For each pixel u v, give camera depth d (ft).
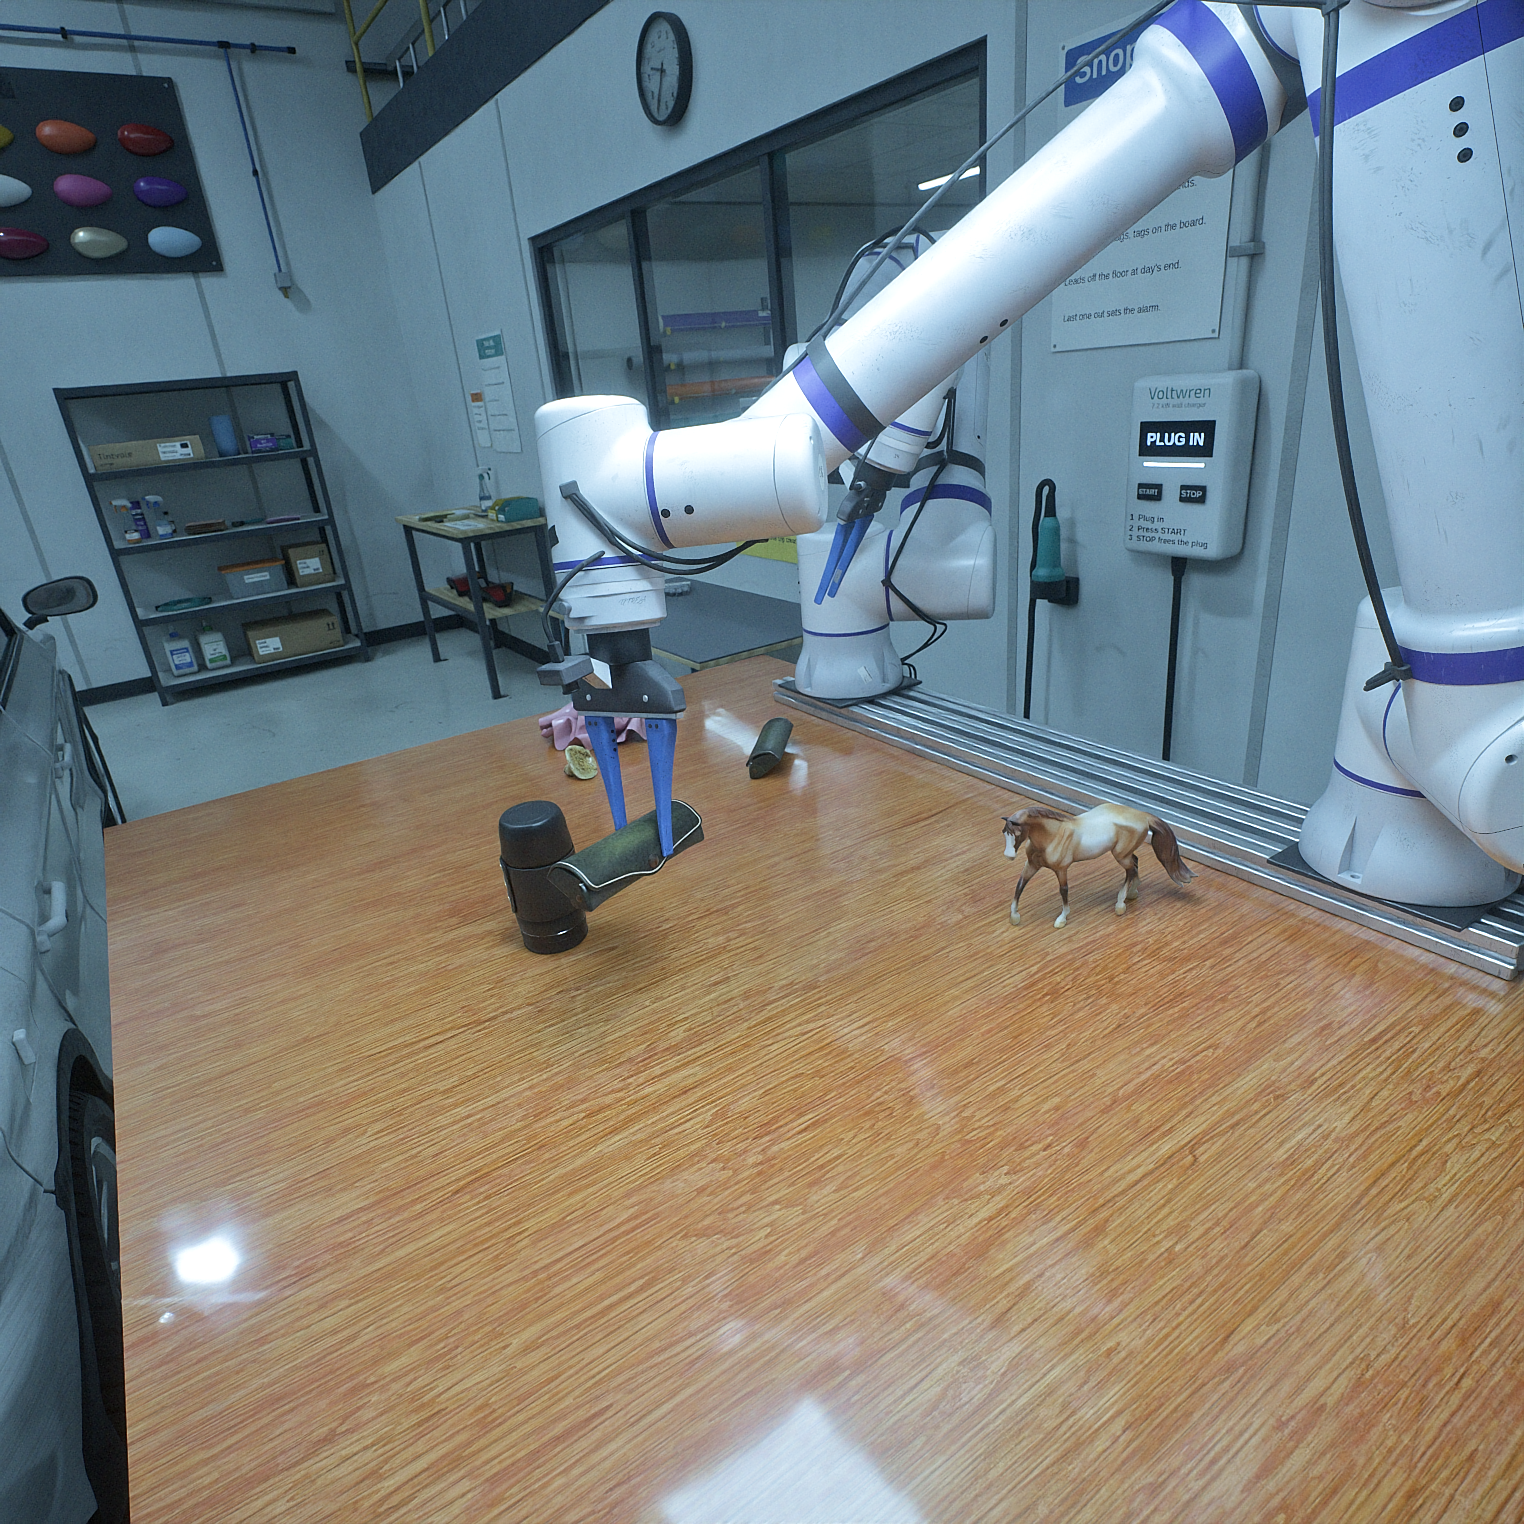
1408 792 3.074
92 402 17.871
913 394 2.920
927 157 20.627
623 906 3.884
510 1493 1.841
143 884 4.467
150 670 18.280
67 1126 4.018
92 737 12.042
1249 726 6.909
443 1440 1.947
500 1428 1.959
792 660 11.596
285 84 18.158
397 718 16.567
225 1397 2.074
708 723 5.857
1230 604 6.771
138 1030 3.378
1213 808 3.934
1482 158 1.988
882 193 24.496
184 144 17.525
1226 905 3.504
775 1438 1.893
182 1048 3.257
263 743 15.937
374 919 3.966
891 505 9.370
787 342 10.234
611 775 3.072
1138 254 6.578
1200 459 6.291
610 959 3.532
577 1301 2.217
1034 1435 1.855
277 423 19.612
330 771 5.660
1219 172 2.591
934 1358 2.015
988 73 7.154
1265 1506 1.709
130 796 14.163
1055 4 6.579
